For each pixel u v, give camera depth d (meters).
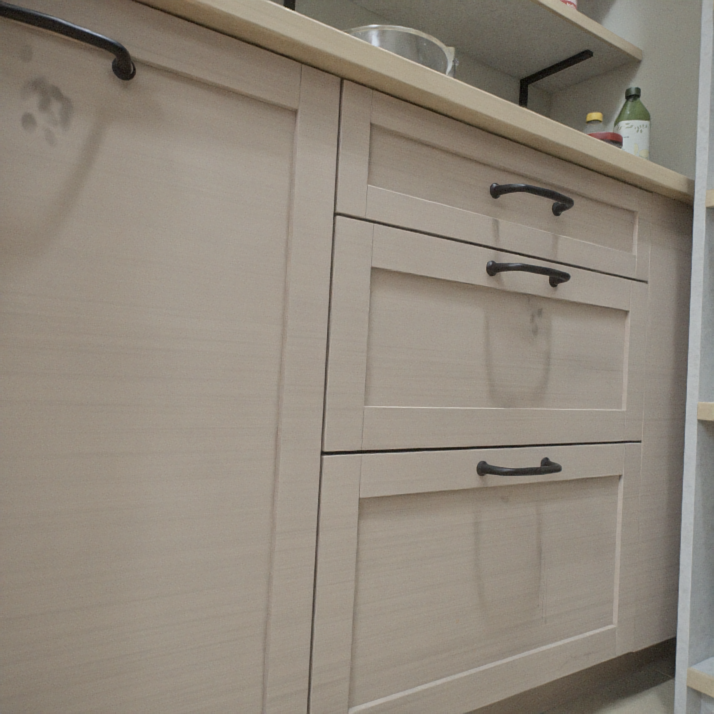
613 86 1.589
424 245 0.764
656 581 1.069
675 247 1.093
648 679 1.154
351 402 0.705
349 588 0.706
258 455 0.649
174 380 0.598
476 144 0.813
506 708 0.972
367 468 0.719
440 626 0.796
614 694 1.092
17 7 0.474
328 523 0.689
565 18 1.364
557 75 1.639
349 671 0.707
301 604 0.670
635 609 1.034
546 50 1.518
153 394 0.586
